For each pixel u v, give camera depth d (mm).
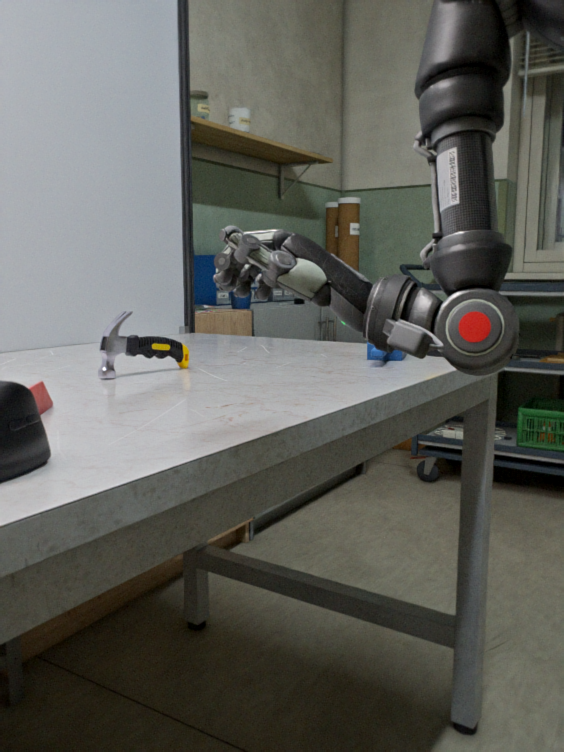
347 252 3083
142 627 1757
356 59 3397
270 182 2962
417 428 951
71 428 642
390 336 470
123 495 475
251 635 1718
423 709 1426
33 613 431
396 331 468
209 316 1999
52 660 1607
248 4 2722
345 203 3053
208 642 1686
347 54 3419
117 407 743
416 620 1374
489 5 522
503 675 1547
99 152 1408
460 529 1295
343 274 550
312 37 3161
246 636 1713
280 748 1309
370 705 1440
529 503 2706
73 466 515
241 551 2238
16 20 1226
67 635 1710
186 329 1653
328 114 3349
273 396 810
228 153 2691
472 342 507
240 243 552
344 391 844
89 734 1349
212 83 2571
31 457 498
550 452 2638
